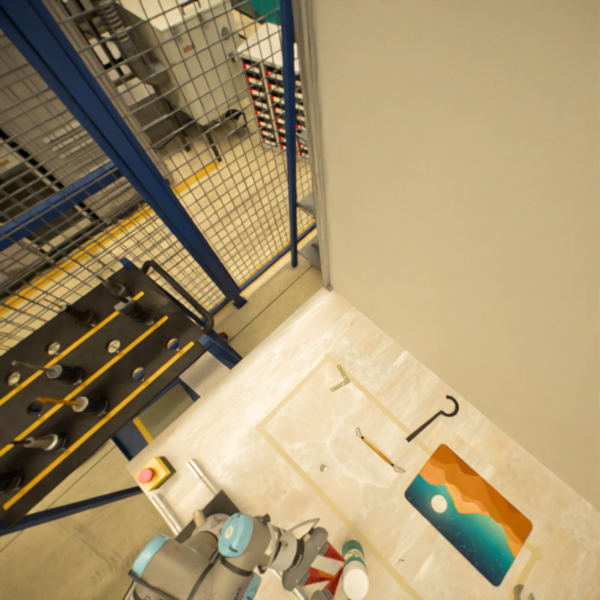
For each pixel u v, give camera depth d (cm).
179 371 89.0
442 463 86.7
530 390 64.1
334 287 106.1
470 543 79.5
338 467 86.2
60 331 93.3
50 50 63.0
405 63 34.3
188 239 122.6
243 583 44.3
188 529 77.9
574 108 26.7
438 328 73.5
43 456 79.9
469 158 36.9
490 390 77.4
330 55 40.5
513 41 26.4
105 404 84.0
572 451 69.9
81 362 89.7
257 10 222.6
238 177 228.6
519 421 78.2
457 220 45.2
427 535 80.3
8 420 83.2
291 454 87.3
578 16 22.8
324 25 38.0
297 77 187.7
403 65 34.6
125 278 100.6
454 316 64.6
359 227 66.2
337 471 85.8
